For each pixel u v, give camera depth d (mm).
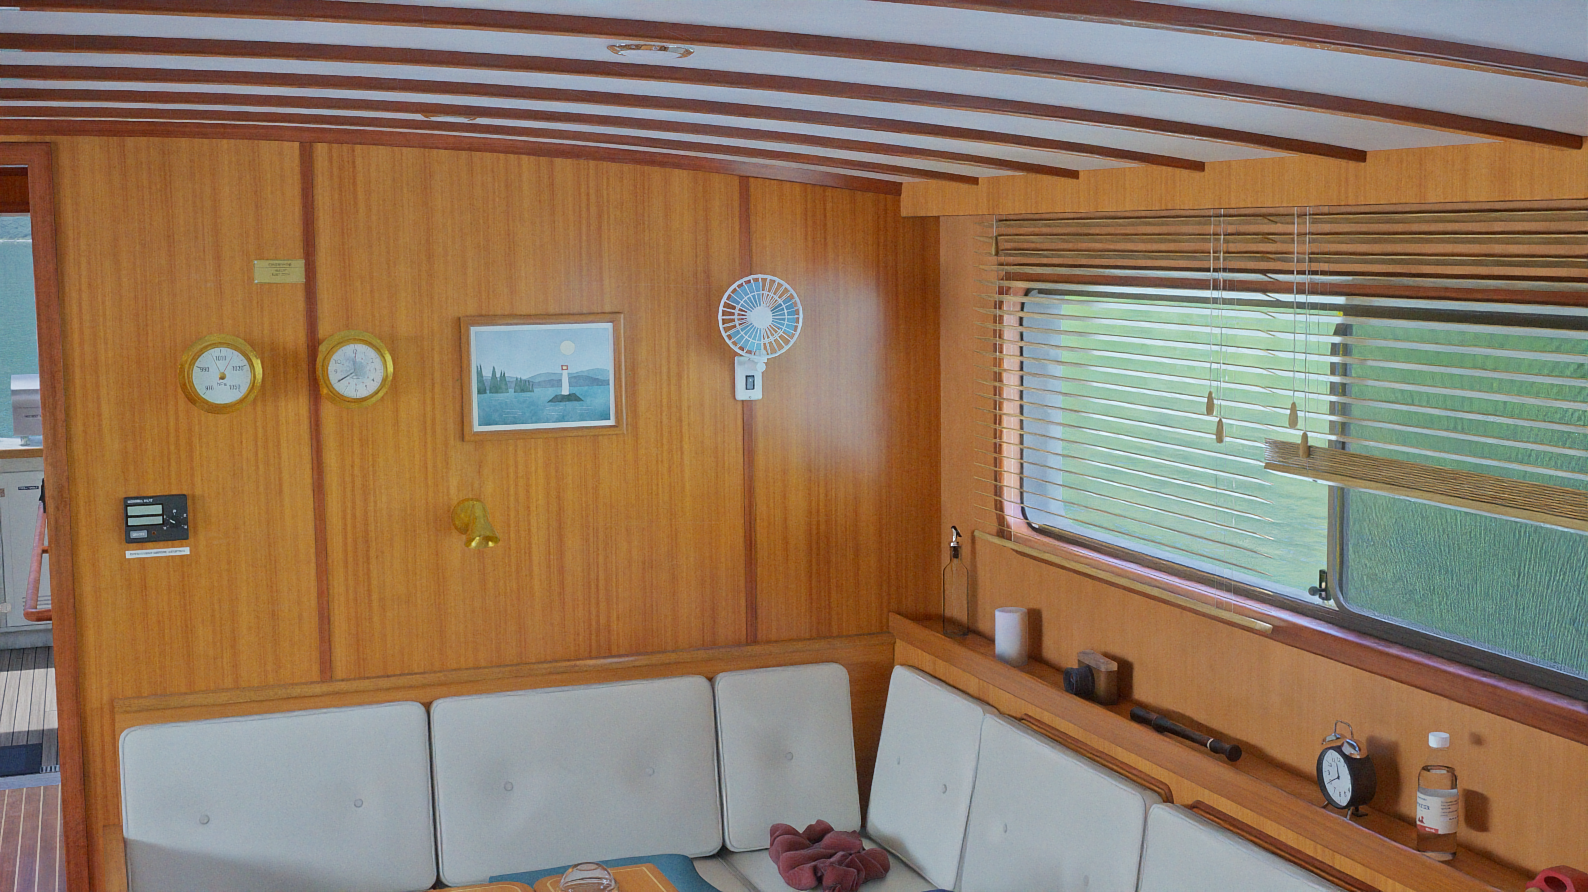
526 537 4378
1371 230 3098
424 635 4322
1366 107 2403
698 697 4457
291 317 4161
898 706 4505
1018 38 2093
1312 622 3307
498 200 4286
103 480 4064
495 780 4295
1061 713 3874
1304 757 3341
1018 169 3736
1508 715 2828
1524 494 2712
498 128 3843
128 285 4045
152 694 4138
